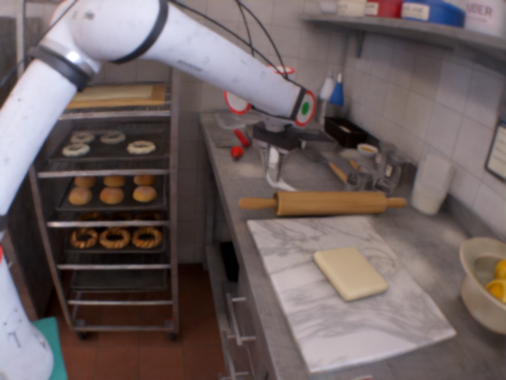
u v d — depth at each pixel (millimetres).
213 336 1621
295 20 1425
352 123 1421
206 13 1363
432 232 828
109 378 1349
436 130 980
